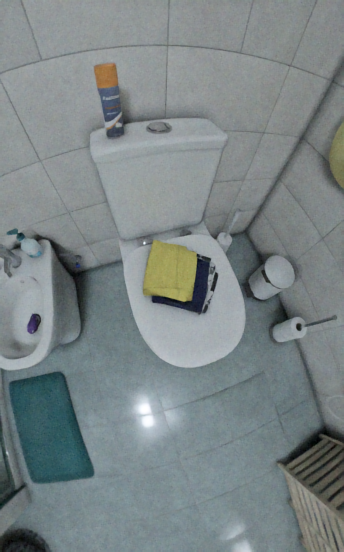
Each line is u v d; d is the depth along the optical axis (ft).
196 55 0.989
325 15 0.682
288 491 2.006
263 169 2.457
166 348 1.736
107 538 1.626
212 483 2.156
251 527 1.751
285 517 1.784
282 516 1.798
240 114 1.579
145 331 1.797
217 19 0.753
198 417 2.670
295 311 3.163
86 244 2.919
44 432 2.317
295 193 2.485
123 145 1.214
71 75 0.909
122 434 2.493
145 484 2.129
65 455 2.194
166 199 1.870
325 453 1.994
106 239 2.985
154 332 1.792
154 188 1.683
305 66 1.085
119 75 1.025
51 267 2.231
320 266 2.399
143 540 1.653
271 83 1.261
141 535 1.694
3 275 2.130
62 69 0.848
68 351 3.004
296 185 2.409
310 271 2.625
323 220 2.140
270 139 1.950
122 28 0.726
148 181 1.583
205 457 2.369
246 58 1.036
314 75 1.163
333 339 2.323
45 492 1.873
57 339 2.096
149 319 1.840
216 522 1.822
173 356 1.710
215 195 2.783
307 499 1.479
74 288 3.324
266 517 1.816
